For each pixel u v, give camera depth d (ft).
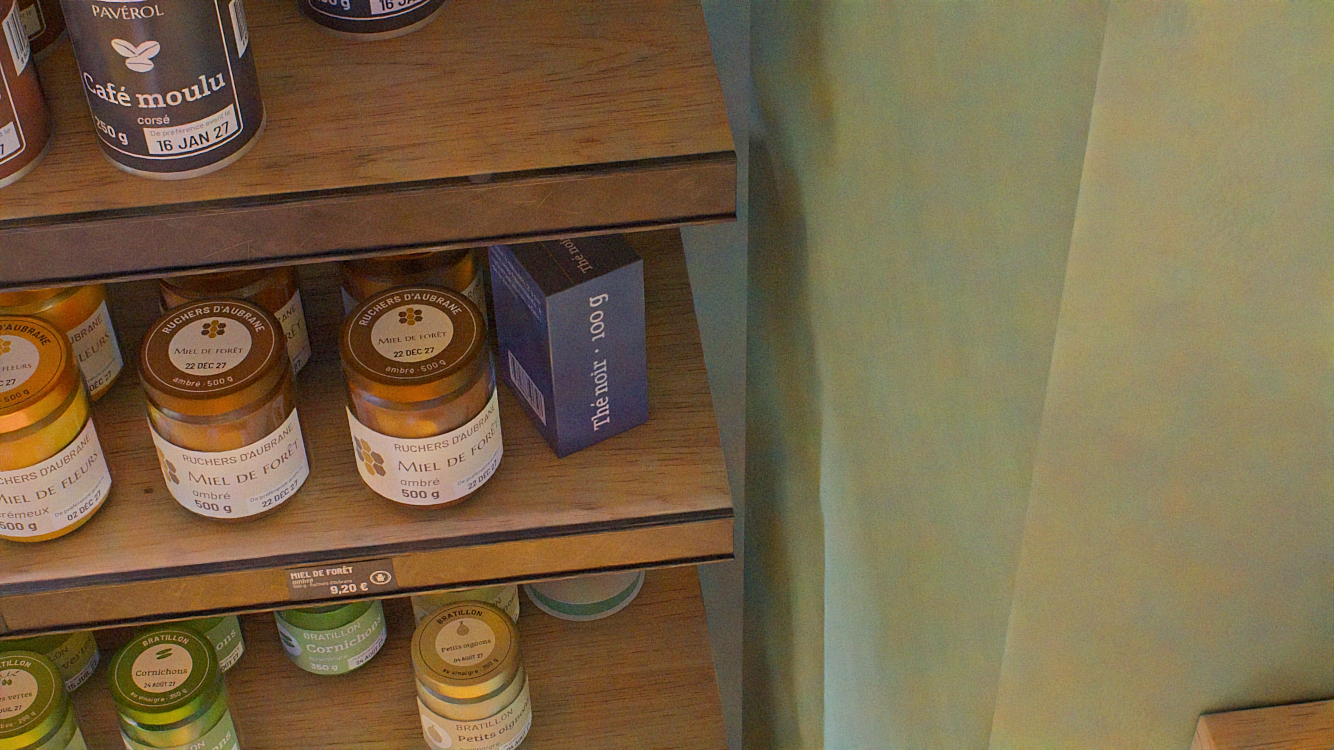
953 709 2.799
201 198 3.169
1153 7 1.794
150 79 3.062
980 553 2.529
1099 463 2.226
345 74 3.374
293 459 3.770
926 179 2.622
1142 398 2.159
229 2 3.077
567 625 4.716
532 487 3.876
